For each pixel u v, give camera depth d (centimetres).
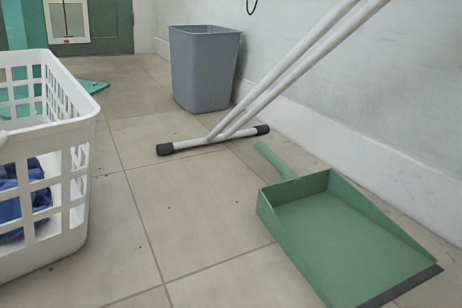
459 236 48.3
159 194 61.2
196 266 45.1
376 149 60.2
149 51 205.5
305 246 48.6
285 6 82.4
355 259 46.4
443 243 49.9
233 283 42.5
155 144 81.4
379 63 59.2
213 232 51.6
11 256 40.5
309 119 76.5
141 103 111.6
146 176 67.1
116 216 55.0
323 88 73.0
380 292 41.2
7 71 79.0
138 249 48.0
